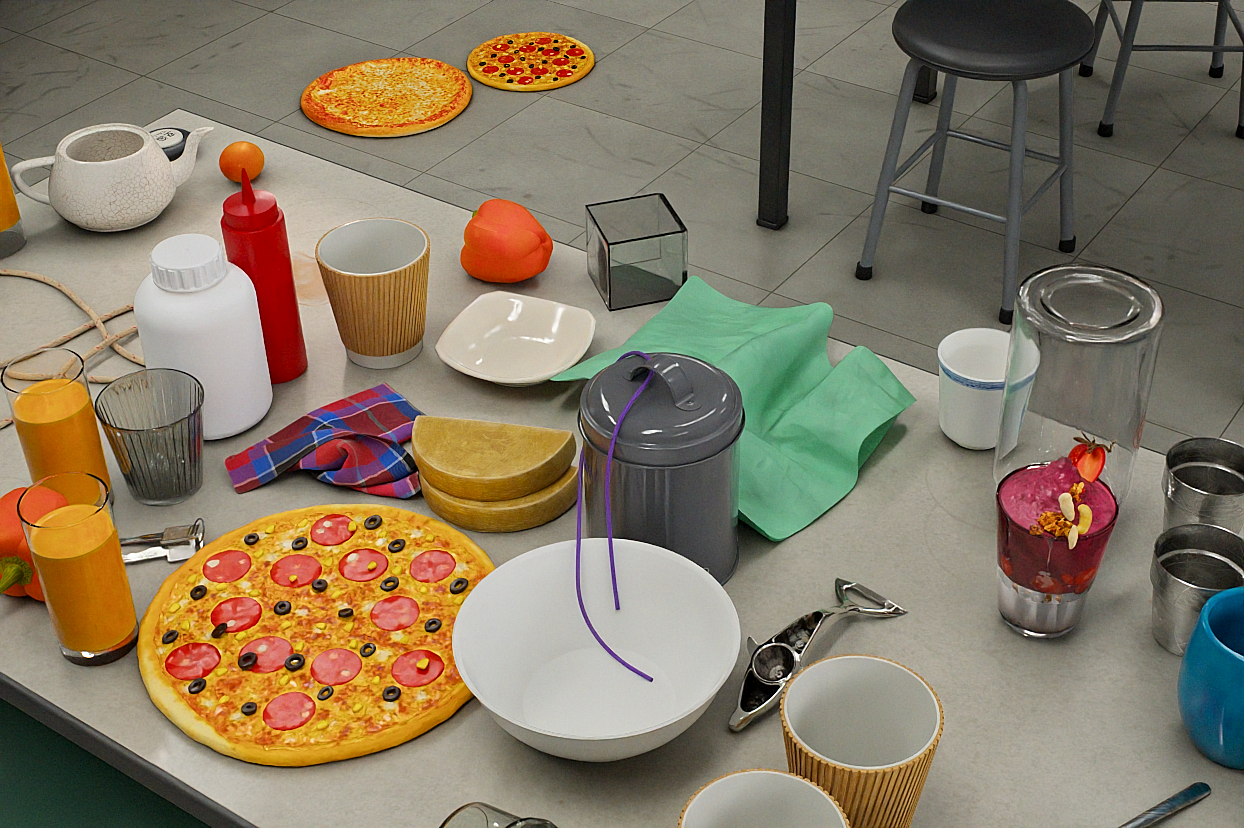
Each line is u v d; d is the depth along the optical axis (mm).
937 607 1359
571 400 1585
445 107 3681
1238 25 3535
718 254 3227
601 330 1674
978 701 1279
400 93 3751
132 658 1331
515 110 3704
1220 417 2802
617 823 1195
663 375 1295
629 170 3487
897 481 1483
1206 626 1182
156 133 1964
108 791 1604
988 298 3092
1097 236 3251
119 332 1667
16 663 1330
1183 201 3347
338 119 3650
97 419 1576
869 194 3392
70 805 1592
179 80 3850
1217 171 3437
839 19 4036
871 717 1183
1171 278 3132
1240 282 3117
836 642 1330
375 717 1264
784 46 3072
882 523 1440
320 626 1336
